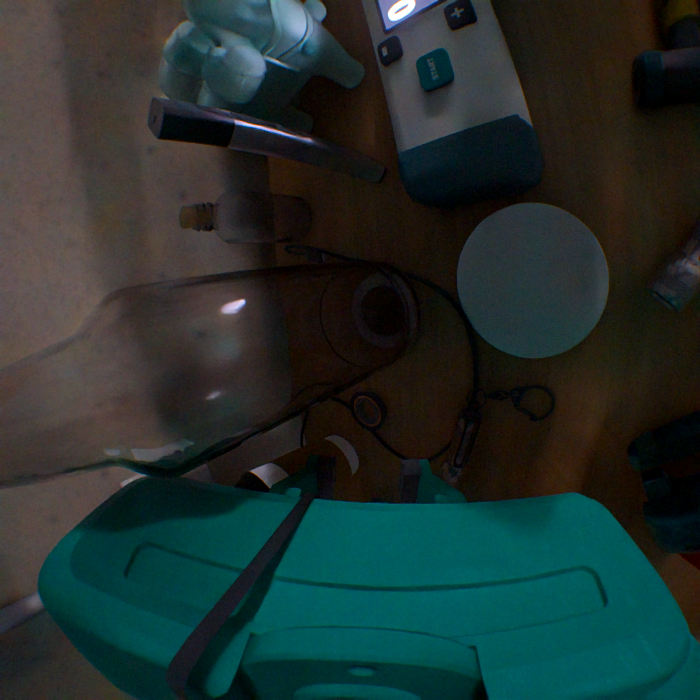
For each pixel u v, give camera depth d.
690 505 0.057
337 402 0.259
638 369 0.105
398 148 0.121
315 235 0.225
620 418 0.115
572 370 0.129
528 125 0.085
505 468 0.167
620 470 0.117
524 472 0.159
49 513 0.155
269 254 0.326
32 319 0.151
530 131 0.085
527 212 0.093
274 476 0.200
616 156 0.088
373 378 0.224
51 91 0.124
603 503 0.125
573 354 0.128
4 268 0.130
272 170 0.239
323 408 0.274
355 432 0.253
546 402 0.142
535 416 0.144
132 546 0.064
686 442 0.081
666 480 0.090
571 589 0.054
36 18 0.095
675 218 0.079
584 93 0.086
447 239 0.159
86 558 0.051
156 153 0.209
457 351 0.173
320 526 0.086
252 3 0.088
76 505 0.175
